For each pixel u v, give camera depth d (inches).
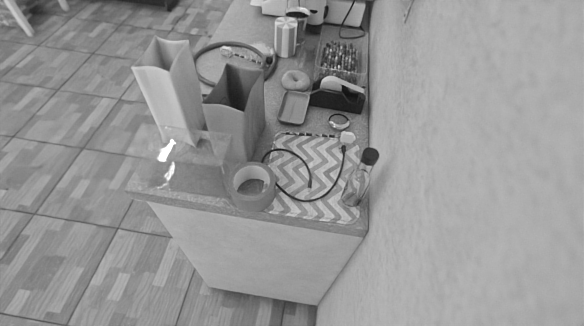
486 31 11.39
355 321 24.20
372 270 21.74
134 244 55.91
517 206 8.35
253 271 39.62
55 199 60.12
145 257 54.65
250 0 45.61
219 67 35.41
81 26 96.50
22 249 53.89
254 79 25.83
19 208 58.46
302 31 37.95
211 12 107.04
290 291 45.93
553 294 6.80
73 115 73.70
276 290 46.77
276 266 36.21
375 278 20.68
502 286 8.43
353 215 24.94
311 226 25.28
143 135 71.47
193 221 28.29
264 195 23.18
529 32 8.98
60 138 69.25
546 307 6.92
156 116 25.14
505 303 8.22
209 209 25.51
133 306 49.76
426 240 13.74
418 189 15.64
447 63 14.46
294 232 26.86
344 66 35.77
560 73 7.58
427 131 15.65
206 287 52.38
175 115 25.01
